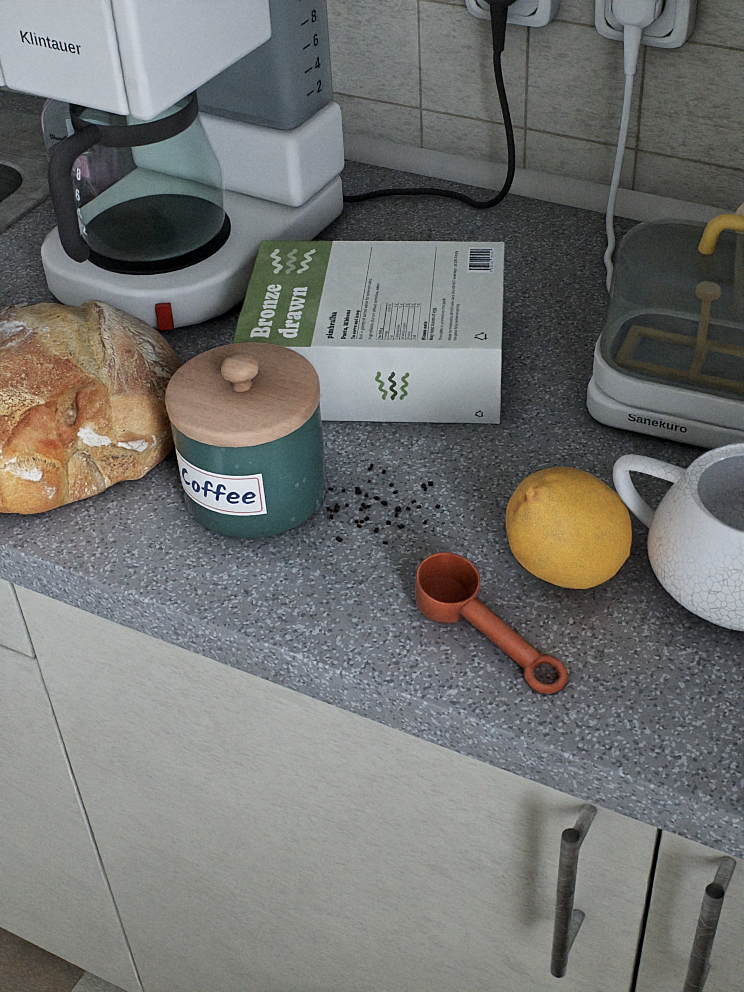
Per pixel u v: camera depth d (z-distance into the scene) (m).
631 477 0.981
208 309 1.138
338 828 1.059
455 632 0.877
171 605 0.908
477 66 1.243
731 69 1.132
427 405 1.027
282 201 1.202
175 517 0.973
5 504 0.962
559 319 1.134
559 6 1.169
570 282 1.175
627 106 1.154
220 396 0.916
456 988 1.134
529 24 1.169
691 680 0.838
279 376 0.930
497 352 0.989
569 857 0.855
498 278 1.057
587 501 0.848
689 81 1.156
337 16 1.280
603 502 0.857
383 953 1.157
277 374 0.932
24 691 1.169
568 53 1.193
